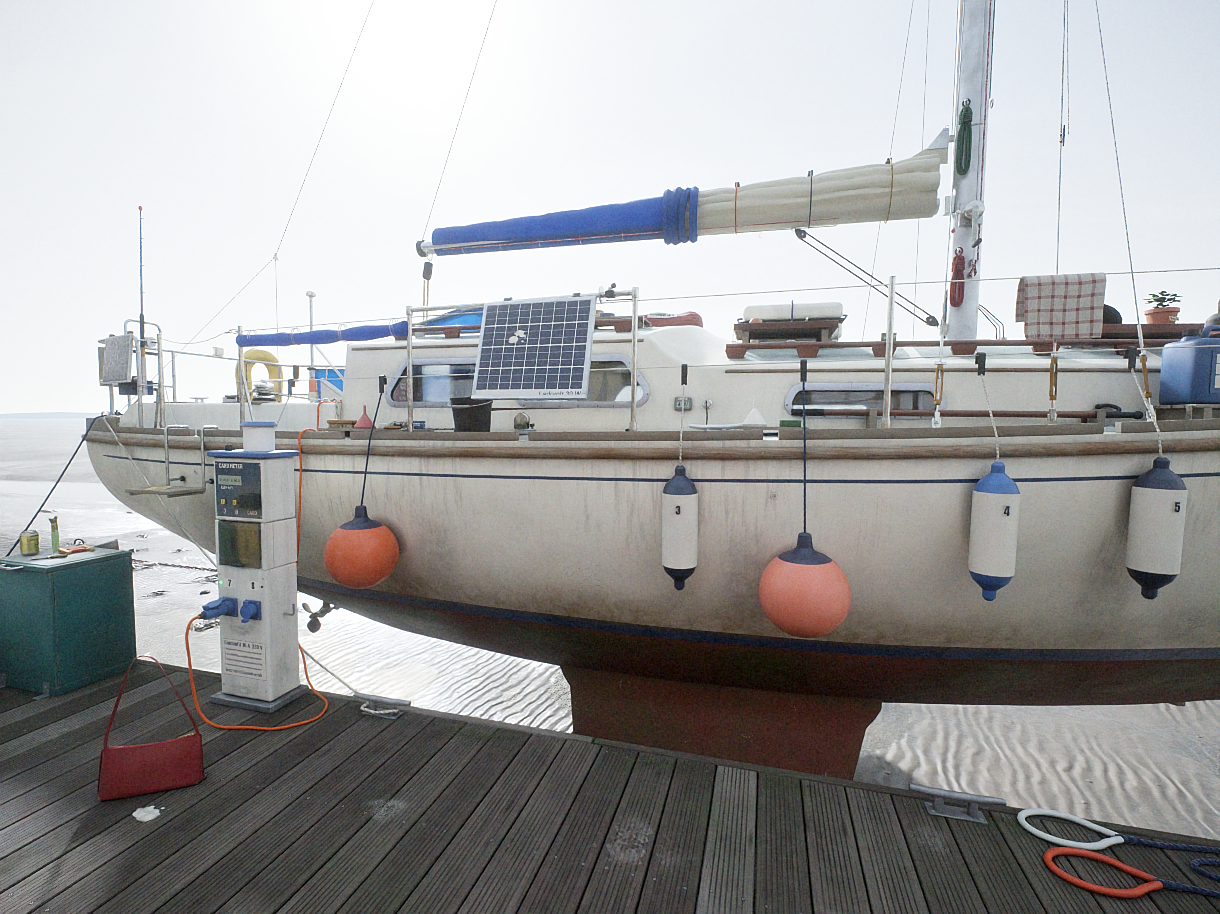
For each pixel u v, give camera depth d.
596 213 3.775
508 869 1.601
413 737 2.277
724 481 2.337
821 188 3.373
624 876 1.581
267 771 2.033
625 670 3.183
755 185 3.514
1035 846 1.709
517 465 2.577
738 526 2.360
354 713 2.448
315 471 2.966
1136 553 2.045
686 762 2.122
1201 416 2.186
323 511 3.008
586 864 1.623
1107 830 1.752
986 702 2.977
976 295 3.252
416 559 2.912
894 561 2.271
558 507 2.550
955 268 3.220
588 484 2.489
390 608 3.308
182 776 1.930
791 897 1.516
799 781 2.021
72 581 2.597
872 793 1.953
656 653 2.853
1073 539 2.172
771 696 3.065
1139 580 2.051
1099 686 2.706
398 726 2.348
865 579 2.321
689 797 1.922
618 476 2.444
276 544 2.471
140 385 3.690
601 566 2.581
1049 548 2.189
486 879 1.564
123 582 2.808
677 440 2.374
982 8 3.144
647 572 2.526
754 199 3.491
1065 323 2.167
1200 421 2.079
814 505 2.274
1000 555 2.033
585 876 1.580
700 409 2.810
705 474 2.351
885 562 2.279
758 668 2.781
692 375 2.837
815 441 2.246
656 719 3.224
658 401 2.869
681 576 2.296
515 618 2.943
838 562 2.315
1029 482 2.132
